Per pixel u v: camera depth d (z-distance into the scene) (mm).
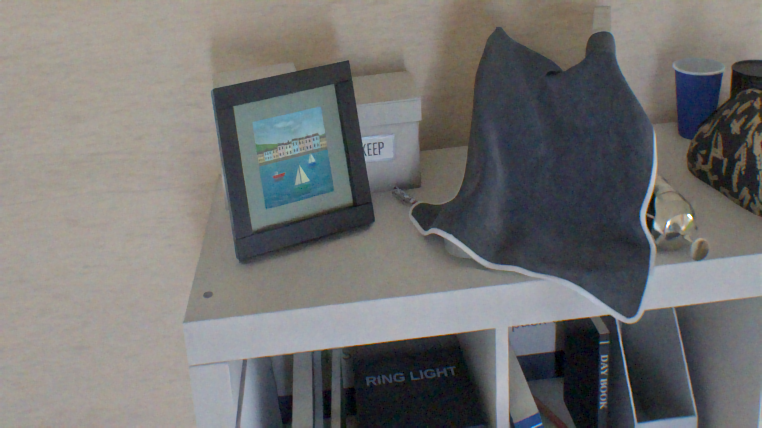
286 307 850
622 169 906
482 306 857
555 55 1238
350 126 996
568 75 947
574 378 1180
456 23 1215
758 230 905
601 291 844
